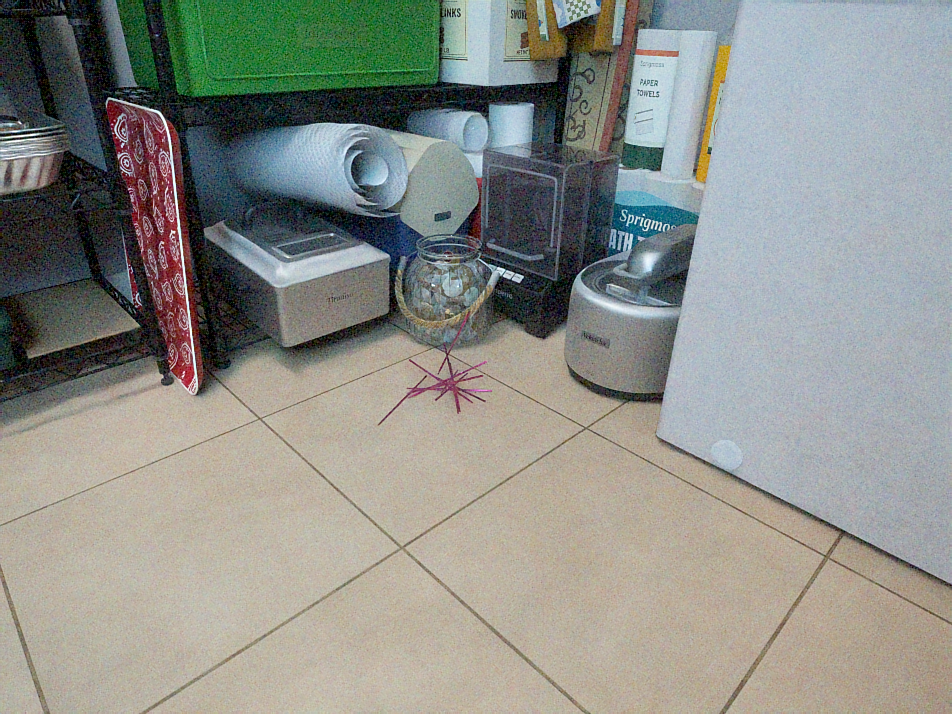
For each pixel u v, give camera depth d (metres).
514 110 1.376
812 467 0.766
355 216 1.335
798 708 0.566
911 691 0.580
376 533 0.758
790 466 0.787
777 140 0.672
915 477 0.678
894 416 0.675
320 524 0.769
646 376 0.996
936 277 0.603
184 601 0.659
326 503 0.803
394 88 1.186
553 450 0.916
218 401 1.013
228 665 0.593
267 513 0.783
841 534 0.770
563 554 0.734
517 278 1.226
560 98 1.494
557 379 1.103
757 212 0.715
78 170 0.994
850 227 0.647
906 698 0.574
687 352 0.847
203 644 0.613
